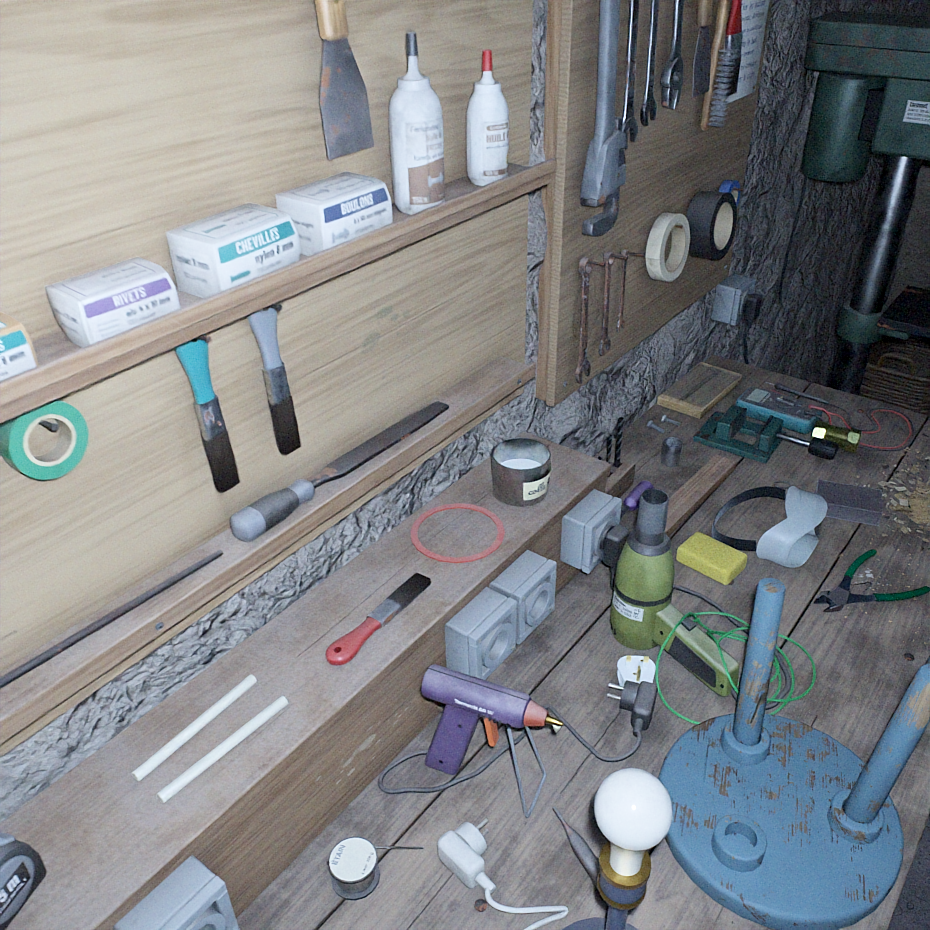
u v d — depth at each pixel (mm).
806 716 1091
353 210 783
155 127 674
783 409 1655
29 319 645
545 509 1174
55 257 645
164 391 764
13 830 787
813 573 1314
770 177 1925
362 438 1009
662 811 643
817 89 1833
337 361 931
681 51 1322
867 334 2002
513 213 1102
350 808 993
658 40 1256
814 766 995
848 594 1259
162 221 707
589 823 973
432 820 979
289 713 893
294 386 891
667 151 1397
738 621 1232
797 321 2528
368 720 966
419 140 837
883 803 896
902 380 2984
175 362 763
